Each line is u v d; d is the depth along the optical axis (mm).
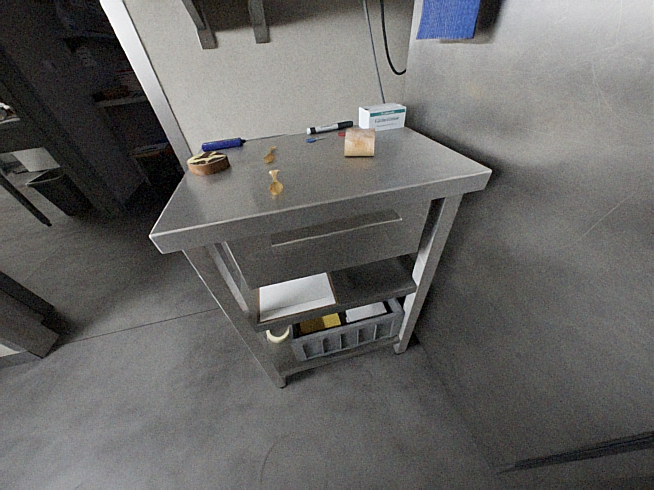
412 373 922
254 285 491
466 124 466
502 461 563
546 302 381
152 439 821
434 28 413
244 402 891
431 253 564
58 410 913
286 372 824
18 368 1059
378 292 646
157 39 514
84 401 932
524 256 403
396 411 831
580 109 287
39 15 1603
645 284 262
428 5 416
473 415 645
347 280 670
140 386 962
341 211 379
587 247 310
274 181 413
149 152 1989
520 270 416
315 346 795
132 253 1656
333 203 366
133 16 483
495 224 449
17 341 1002
